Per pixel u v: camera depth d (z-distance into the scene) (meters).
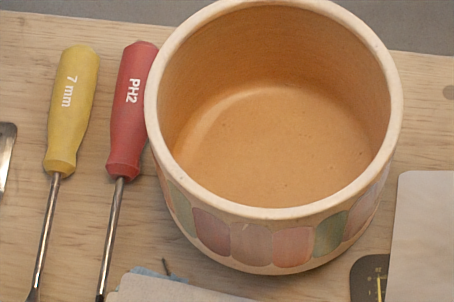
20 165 0.962
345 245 0.899
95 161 0.962
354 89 0.918
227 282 0.922
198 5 2.049
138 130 0.945
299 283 0.920
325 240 0.859
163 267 0.927
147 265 0.928
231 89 0.959
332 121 0.950
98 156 0.963
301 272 0.923
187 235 0.910
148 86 0.840
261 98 0.959
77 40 1.003
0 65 0.996
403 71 0.986
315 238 0.846
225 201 0.807
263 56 0.932
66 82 0.958
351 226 0.866
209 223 0.841
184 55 0.875
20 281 0.925
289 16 0.883
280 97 0.959
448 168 0.953
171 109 0.901
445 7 2.038
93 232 0.939
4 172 0.956
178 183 0.815
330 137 0.945
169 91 0.880
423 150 0.959
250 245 0.851
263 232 0.824
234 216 0.808
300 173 0.934
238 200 0.927
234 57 0.924
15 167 0.961
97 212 0.945
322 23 0.877
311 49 0.913
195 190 0.810
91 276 0.926
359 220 0.870
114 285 0.922
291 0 0.865
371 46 0.850
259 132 0.948
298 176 0.933
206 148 0.944
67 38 1.004
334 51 0.899
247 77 0.955
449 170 0.952
